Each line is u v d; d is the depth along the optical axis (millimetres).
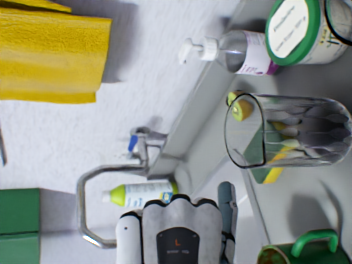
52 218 1255
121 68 647
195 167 872
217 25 600
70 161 917
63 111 726
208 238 231
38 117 728
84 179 731
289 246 418
